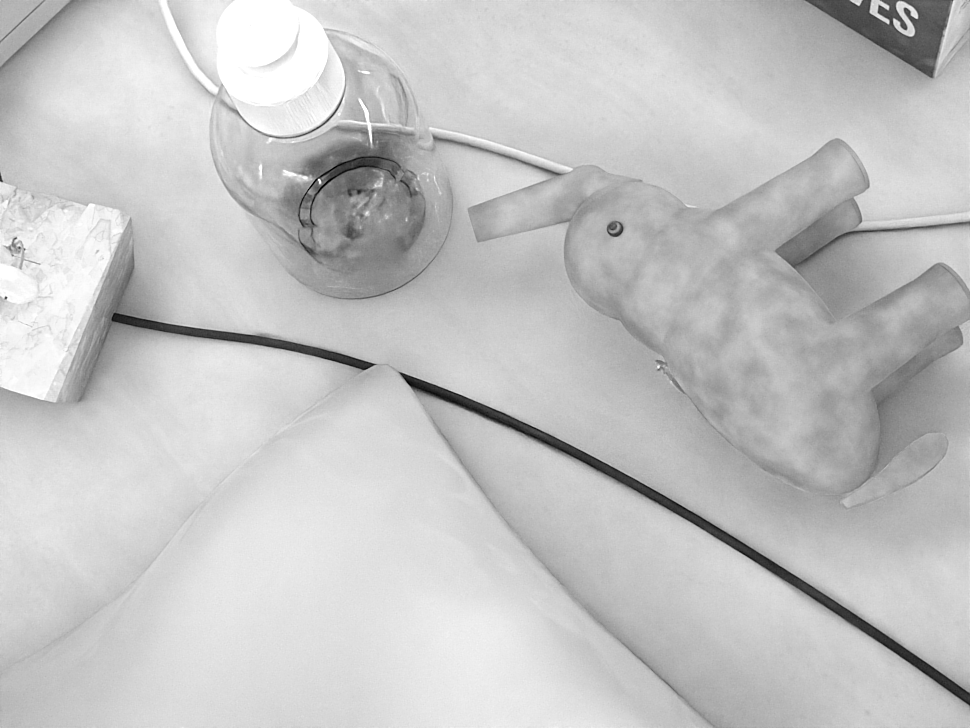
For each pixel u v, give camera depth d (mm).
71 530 533
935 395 505
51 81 589
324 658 443
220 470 532
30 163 580
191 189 567
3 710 461
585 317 530
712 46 554
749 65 550
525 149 552
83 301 521
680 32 558
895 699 478
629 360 523
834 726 478
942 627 483
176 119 576
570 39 563
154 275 558
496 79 562
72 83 587
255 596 445
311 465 470
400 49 572
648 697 456
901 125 535
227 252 557
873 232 525
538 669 433
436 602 431
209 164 569
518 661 430
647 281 482
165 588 448
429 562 440
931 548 490
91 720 436
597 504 510
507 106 558
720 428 480
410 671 428
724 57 552
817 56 547
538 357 528
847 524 496
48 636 523
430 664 426
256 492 460
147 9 593
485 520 481
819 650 486
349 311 543
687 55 554
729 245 479
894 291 472
